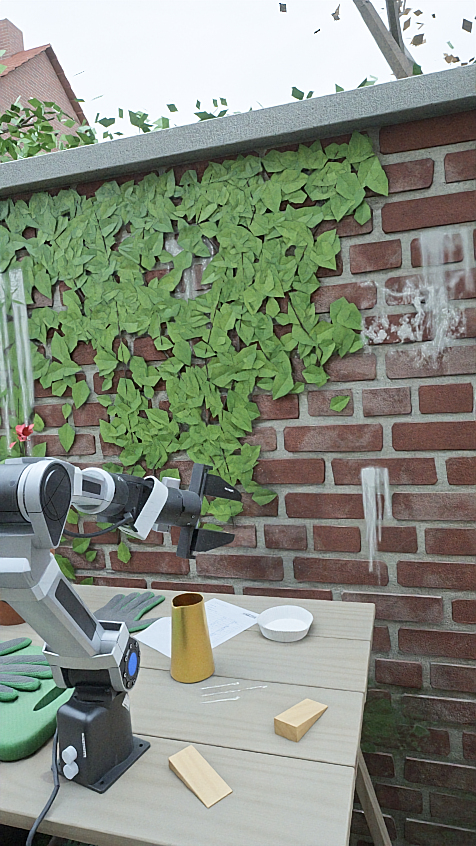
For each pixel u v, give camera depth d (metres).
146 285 1.229
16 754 0.682
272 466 1.191
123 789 0.627
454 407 1.071
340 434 1.141
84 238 1.260
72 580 1.381
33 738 0.695
